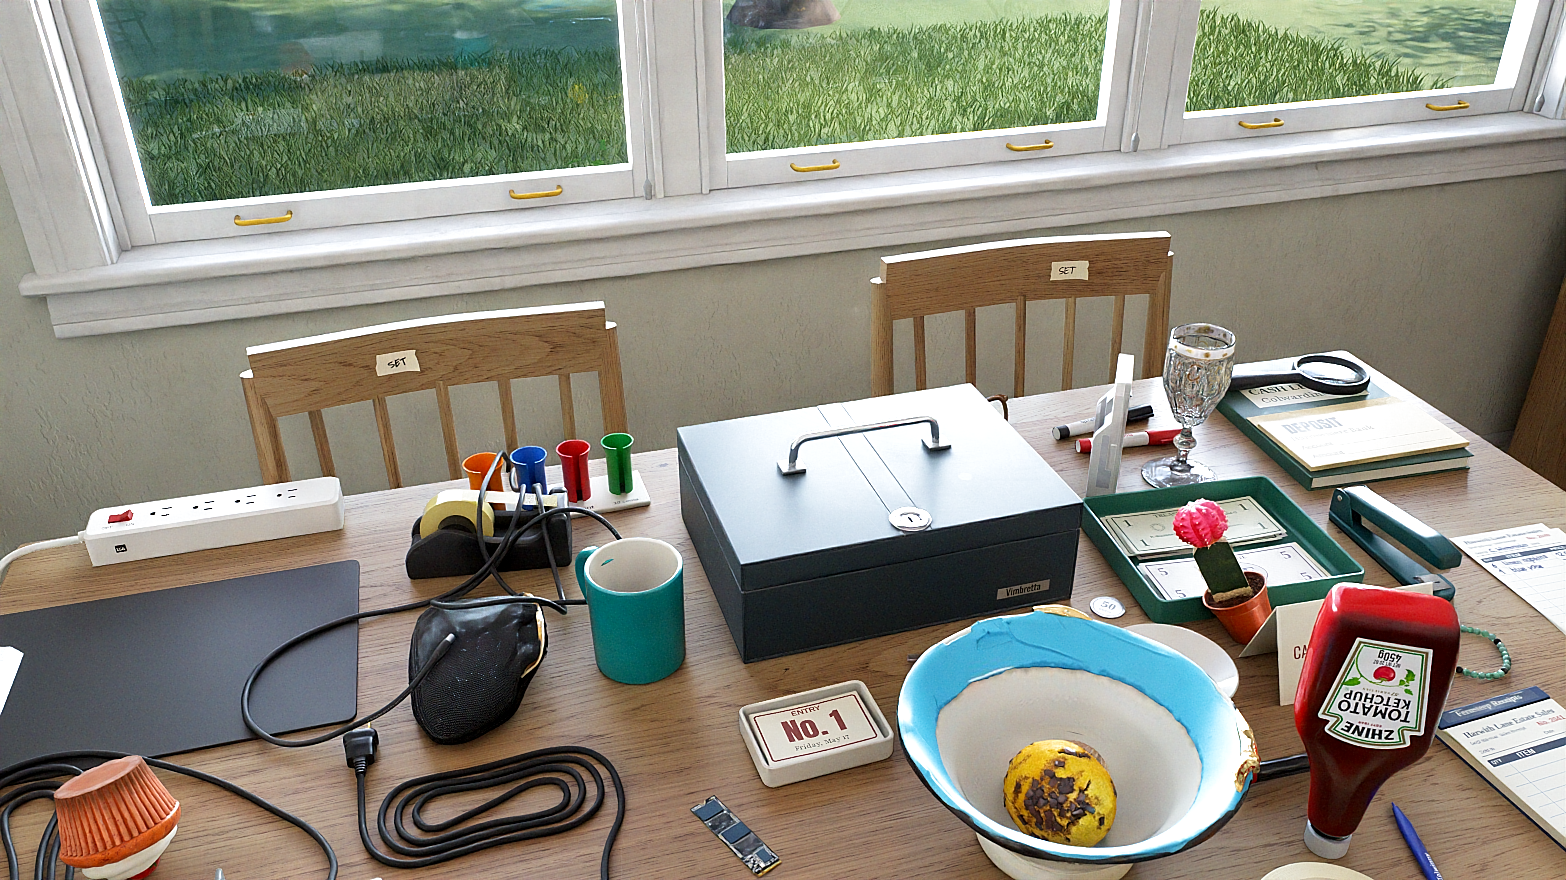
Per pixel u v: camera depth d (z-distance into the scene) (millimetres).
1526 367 2559
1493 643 1062
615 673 1019
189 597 1126
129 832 824
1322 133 2203
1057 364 2227
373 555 1187
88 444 1815
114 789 823
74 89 1633
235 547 1200
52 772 938
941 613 1082
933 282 1514
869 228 1976
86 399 1783
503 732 977
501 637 1009
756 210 1880
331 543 1205
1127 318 2221
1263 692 1011
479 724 953
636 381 2012
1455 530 1211
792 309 2027
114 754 948
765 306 2011
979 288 1540
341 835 887
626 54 1819
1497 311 2462
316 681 1026
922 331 1546
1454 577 1145
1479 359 2511
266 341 1815
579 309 1368
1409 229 2301
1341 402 1403
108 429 1812
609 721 987
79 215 1655
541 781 926
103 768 856
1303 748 956
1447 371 2503
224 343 1799
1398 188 2225
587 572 998
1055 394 1462
